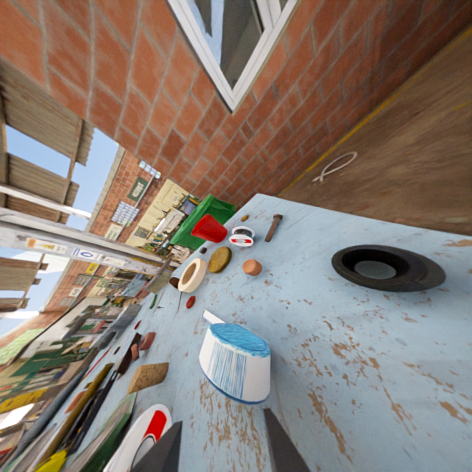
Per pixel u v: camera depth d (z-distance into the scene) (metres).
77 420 0.283
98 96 1.019
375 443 0.065
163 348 0.232
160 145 1.226
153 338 0.283
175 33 0.927
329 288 0.103
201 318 0.202
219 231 0.323
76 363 6.071
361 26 1.063
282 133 1.329
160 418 0.137
